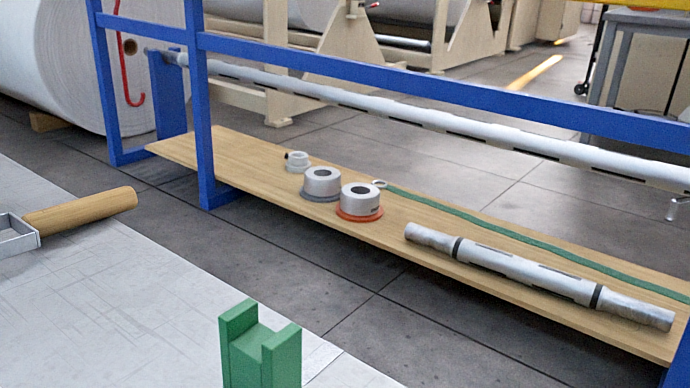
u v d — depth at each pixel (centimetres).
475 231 190.9
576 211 244.8
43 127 316.3
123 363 35.8
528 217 237.6
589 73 437.8
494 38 581.0
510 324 169.1
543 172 286.8
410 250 177.4
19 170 64.1
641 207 251.2
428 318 171.0
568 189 267.3
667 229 231.8
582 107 123.2
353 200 192.4
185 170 272.1
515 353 156.9
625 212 245.7
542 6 649.0
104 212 52.7
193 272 45.8
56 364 35.5
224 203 238.2
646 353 135.8
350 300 177.5
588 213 243.4
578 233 225.7
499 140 173.0
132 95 306.1
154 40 307.1
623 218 240.0
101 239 50.2
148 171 269.2
